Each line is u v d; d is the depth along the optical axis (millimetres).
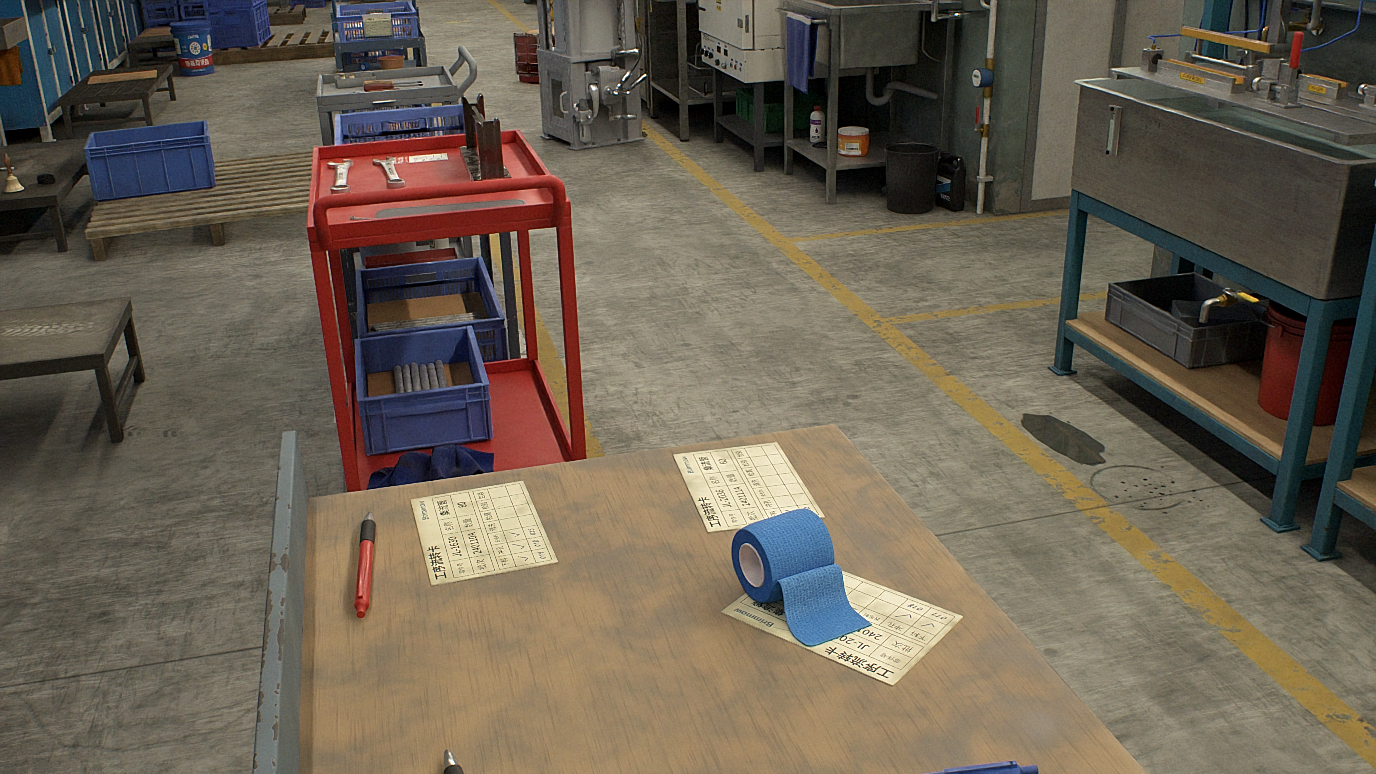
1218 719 2138
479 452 2718
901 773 651
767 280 4436
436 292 3980
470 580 840
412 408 2745
